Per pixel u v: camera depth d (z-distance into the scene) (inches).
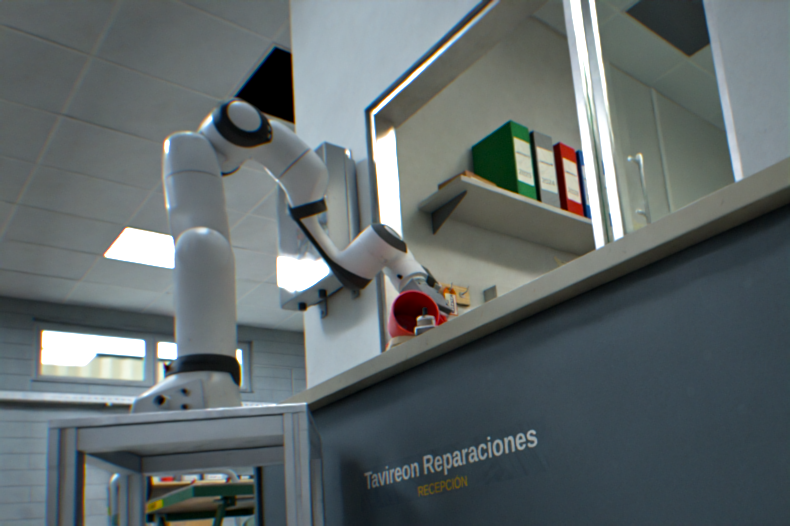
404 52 80.68
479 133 120.09
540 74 136.22
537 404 47.12
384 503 58.86
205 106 152.10
